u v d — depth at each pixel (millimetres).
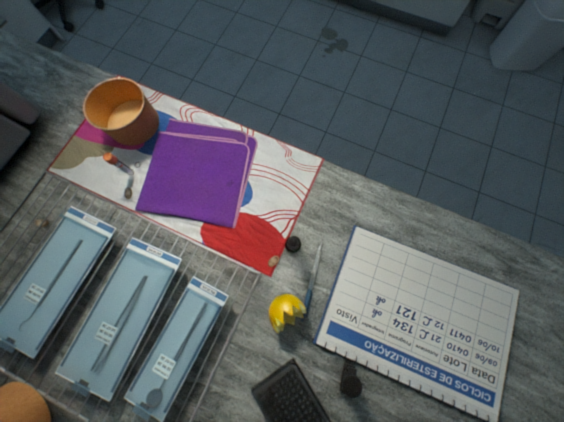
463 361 448
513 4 1635
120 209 539
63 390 420
